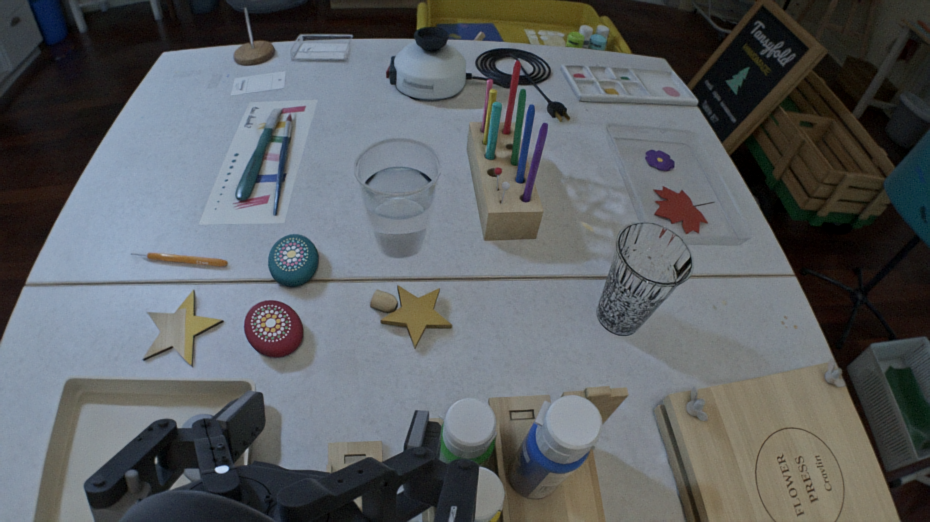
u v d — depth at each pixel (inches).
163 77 26.07
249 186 20.54
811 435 14.54
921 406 52.20
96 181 20.42
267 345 15.72
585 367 17.16
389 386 16.07
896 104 105.97
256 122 23.69
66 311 16.12
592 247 20.55
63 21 93.24
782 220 74.63
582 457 9.34
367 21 100.92
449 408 10.13
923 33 77.07
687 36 114.67
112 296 16.81
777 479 13.57
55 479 12.22
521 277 19.30
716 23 124.69
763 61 64.85
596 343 17.79
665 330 18.40
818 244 72.32
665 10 124.23
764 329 18.86
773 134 65.44
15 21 76.82
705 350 18.01
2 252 55.89
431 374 16.48
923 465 49.60
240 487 5.72
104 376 14.02
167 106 24.25
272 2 99.76
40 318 15.76
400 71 24.75
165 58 27.48
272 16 100.97
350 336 17.02
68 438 13.19
